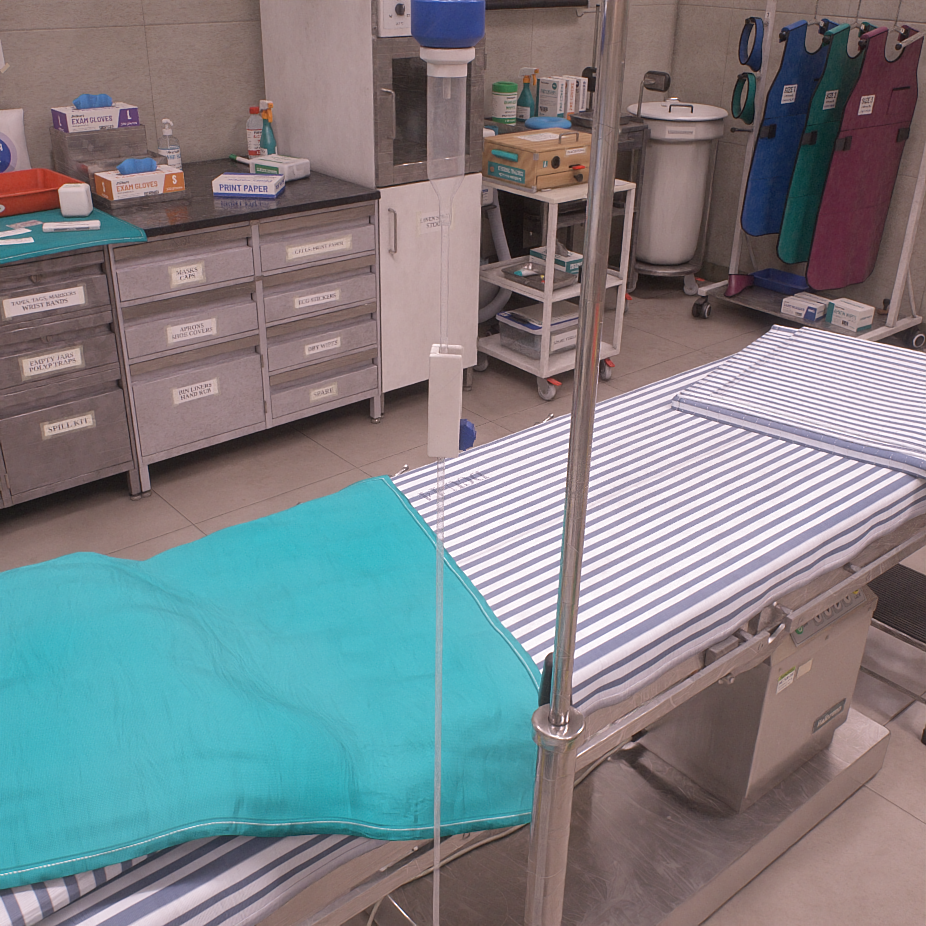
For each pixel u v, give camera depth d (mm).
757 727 1856
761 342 2156
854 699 2468
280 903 1013
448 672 1205
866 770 2170
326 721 1093
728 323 4838
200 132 3744
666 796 2014
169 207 3154
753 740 1873
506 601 1347
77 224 2890
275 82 3698
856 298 4809
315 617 1295
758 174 4449
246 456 3537
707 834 1931
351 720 1117
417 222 3569
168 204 3187
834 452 1743
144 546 3014
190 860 963
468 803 1103
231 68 3732
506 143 3733
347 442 3647
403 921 1769
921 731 2372
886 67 4090
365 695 1162
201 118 3727
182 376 3195
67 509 3196
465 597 1340
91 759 944
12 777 914
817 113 4198
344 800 1005
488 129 4139
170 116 3651
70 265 2844
